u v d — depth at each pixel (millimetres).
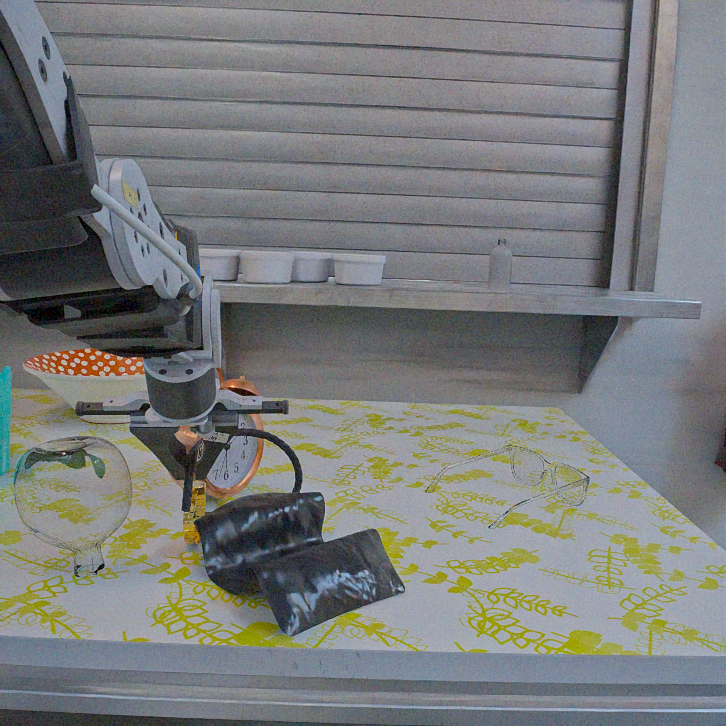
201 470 667
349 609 593
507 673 546
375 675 545
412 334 1788
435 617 592
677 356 1822
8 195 258
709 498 1890
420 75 1734
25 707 558
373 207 1800
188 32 1689
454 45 1716
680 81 1708
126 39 1695
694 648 555
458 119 1763
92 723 1514
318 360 1790
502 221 1817
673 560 716
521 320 1792
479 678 546
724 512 1898
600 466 1020
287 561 591
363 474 948
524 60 1736
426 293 1511
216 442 640
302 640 550
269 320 1769
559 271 1852
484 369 1809
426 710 561
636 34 1698
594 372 1821
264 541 687
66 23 1675
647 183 1735
